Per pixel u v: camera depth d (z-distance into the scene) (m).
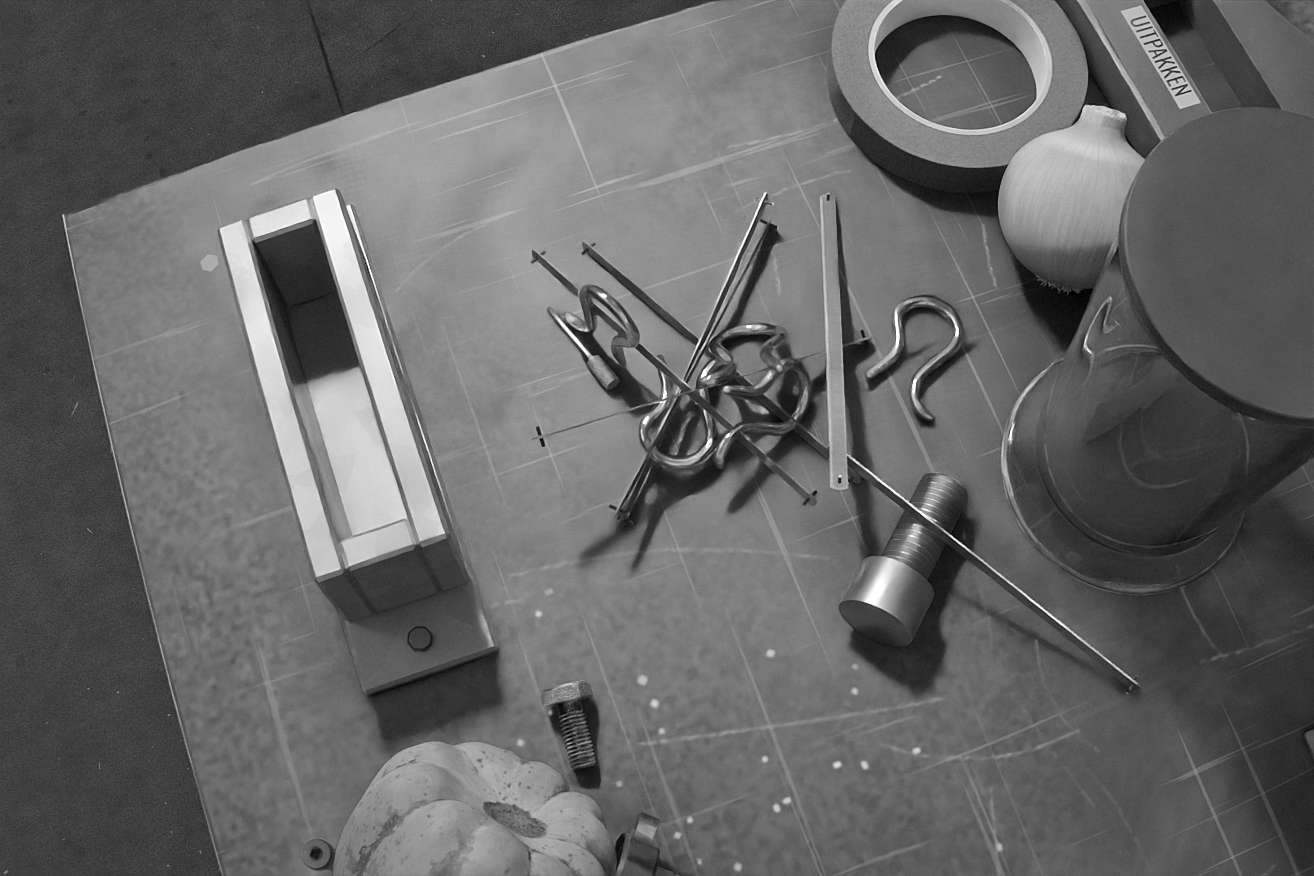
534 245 0.638
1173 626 0.571
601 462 0.601
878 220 0.639
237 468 0.603
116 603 1.512
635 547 0.588
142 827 1.426
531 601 0.580
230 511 0.596
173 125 1.727
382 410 0.540
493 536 0.590
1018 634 0.571
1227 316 0.420
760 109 0.661
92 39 1.779
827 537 0.587
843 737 0.558
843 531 0.588
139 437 0.608
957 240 0.635
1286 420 0.409
